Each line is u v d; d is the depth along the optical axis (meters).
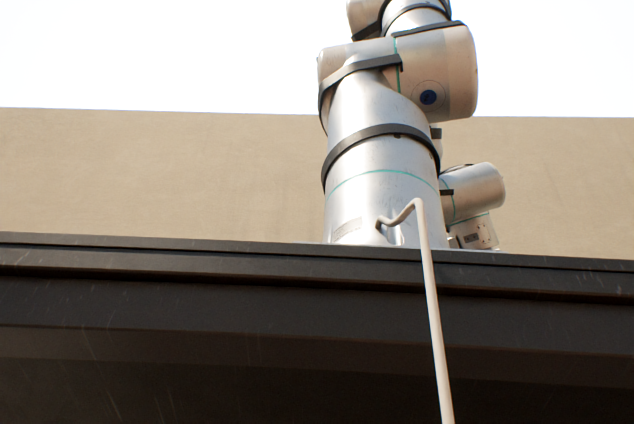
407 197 0.550
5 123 2.864
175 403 0.580
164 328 0.411
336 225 0.552
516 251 2.246
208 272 0.433
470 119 2.841
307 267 0.438
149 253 0.446
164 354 0.431
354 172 0.586
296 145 2.723
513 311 0.426
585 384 0.431
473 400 0.547
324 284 0.434
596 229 2.322
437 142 1.147
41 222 2.392
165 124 2.848
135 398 0.576
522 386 0.524
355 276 0.432
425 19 0.819
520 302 0.431
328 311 0.422
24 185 2.550
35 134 2.801
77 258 0.441
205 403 0.578
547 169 2.575
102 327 0.411
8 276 0.441
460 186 1.163
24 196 2.501
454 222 1.267
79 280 0.439
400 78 0.726
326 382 0.538
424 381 0.528
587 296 0.428
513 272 0.438
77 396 0.577
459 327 0.415
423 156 0.613
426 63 0.721
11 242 0.451
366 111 0.649
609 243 2.270
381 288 0.434
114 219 2.397
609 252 2.238
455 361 0.419
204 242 0.453
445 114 0.751
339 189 0.586
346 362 0.428
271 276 0.432
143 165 2.634
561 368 0.417
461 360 0.417
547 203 2.427
